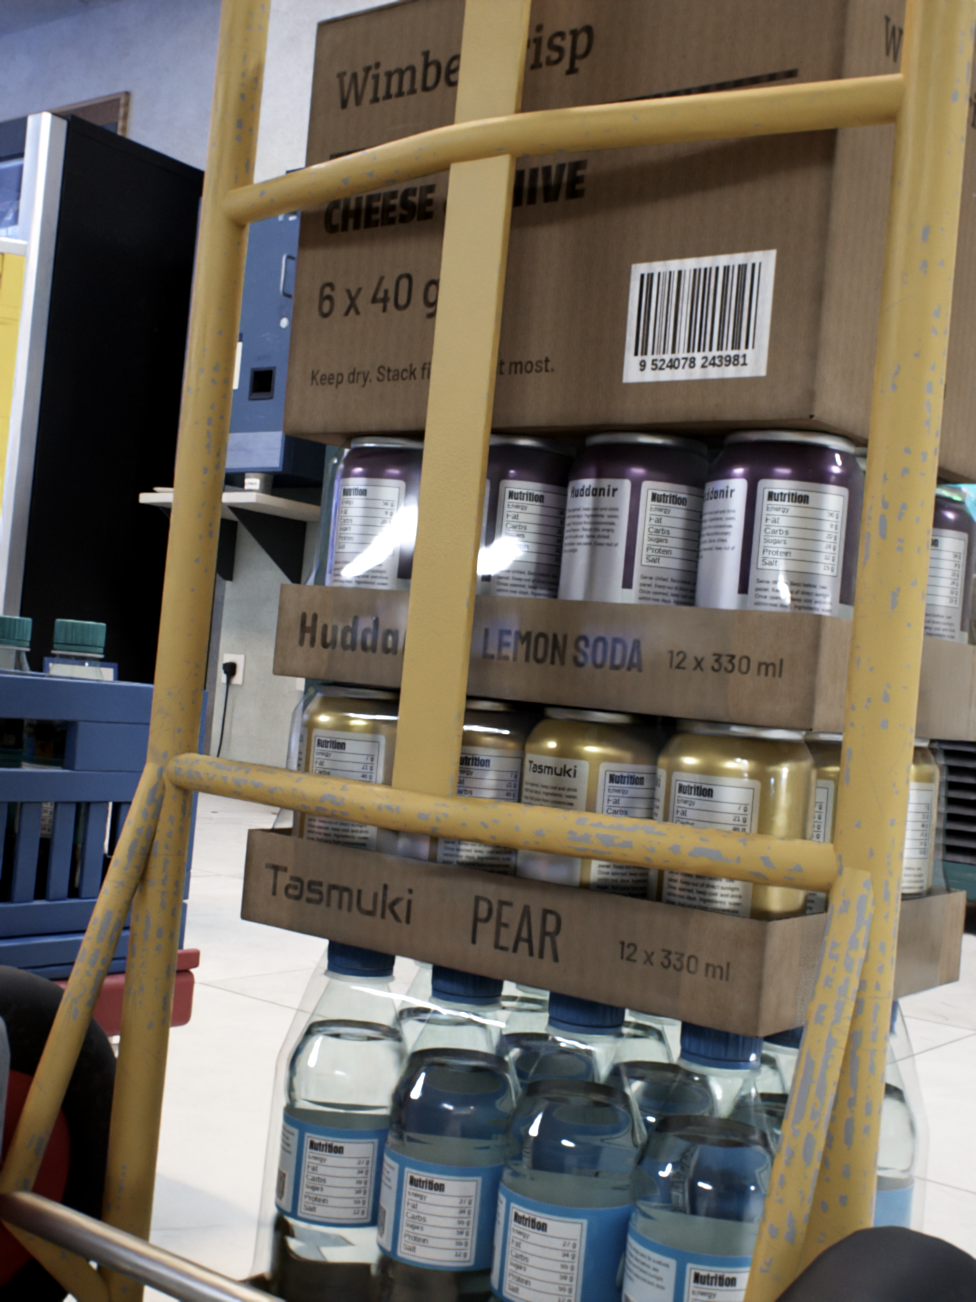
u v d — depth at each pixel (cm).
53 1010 76.0
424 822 63.4
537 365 67.8
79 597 442.9
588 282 66.3
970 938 272.7
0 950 95.5
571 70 67.5
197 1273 63.4
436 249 71.8
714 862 57.4
